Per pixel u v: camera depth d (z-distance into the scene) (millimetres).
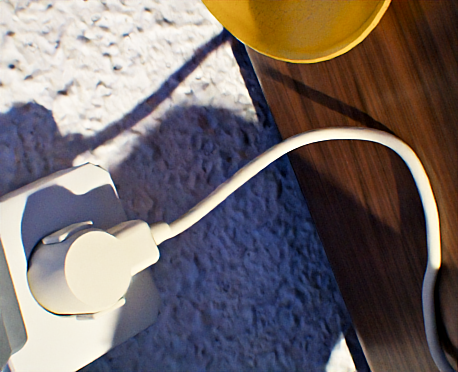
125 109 548
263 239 596
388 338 587
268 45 522
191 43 582
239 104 598
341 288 600
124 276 453
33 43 519
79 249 441
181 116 571
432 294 545
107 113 541
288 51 514
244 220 589
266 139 608
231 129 592
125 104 549
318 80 550
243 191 592
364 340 602
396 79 513
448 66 488
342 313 628
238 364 573
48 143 517
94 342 470
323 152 568
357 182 558
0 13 509
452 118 498
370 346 601
